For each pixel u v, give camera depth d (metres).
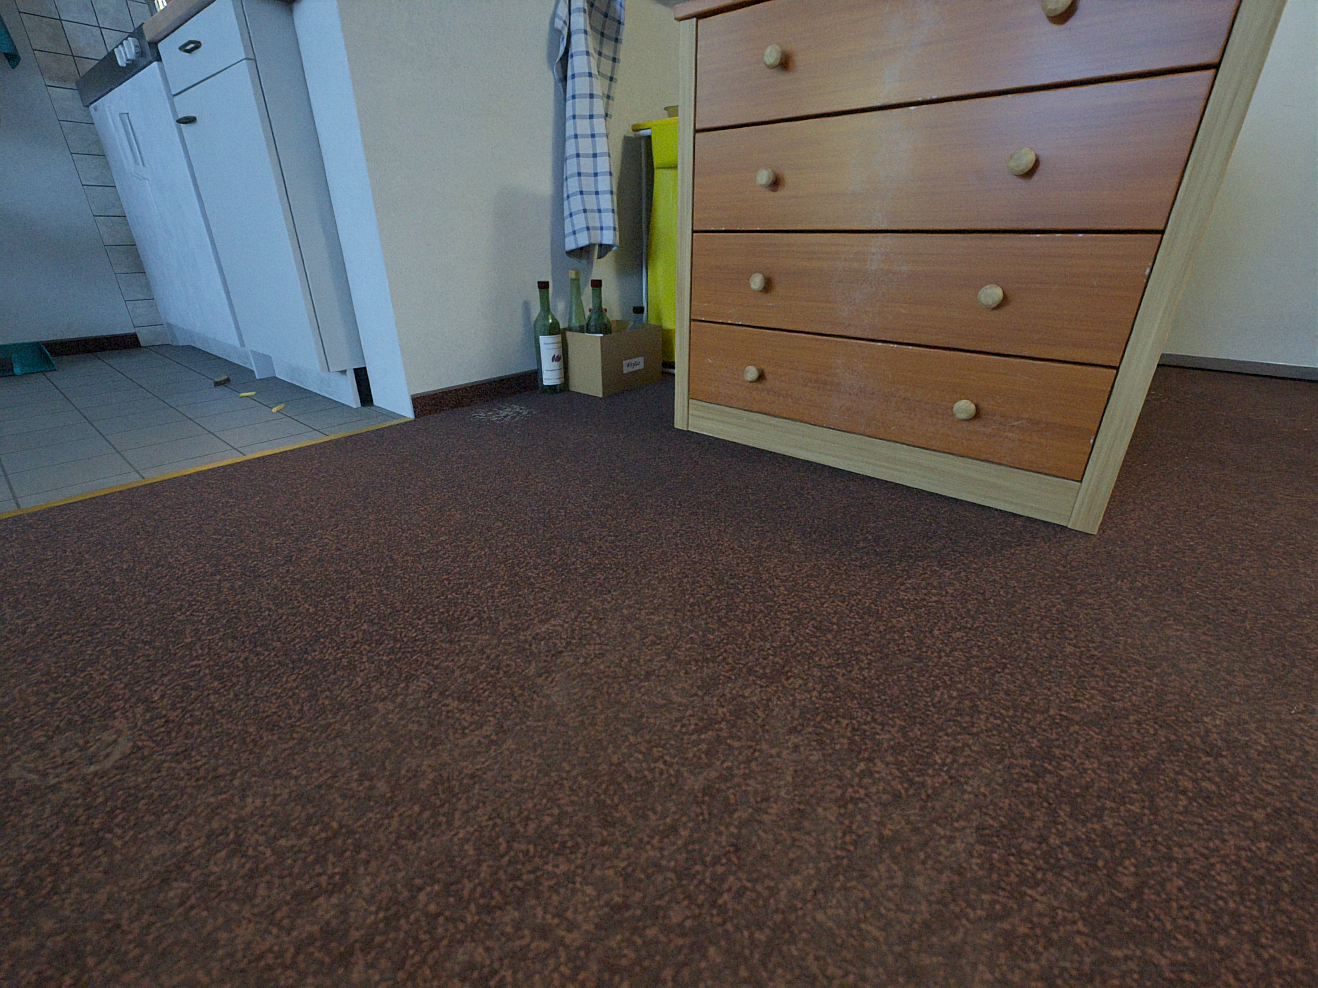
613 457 1.185
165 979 0.356
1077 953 0.370
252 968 0.361
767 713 0.554
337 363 1.451
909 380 0.989
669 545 0.851
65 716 0.549
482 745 0.519
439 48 1.252
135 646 0.642
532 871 0.417
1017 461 0.922
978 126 0.819
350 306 1.439
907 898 0.400
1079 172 0.765
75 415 1.448
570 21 1.425
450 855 0.427
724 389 1.243
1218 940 0.377
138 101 1.638
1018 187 0.811
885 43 0.858
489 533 0.884
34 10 1.889
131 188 1.971
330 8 1.108
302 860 0.424
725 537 0.874
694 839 0.439
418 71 1.232
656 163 1.652
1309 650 0.639
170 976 0.357
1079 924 0.385
